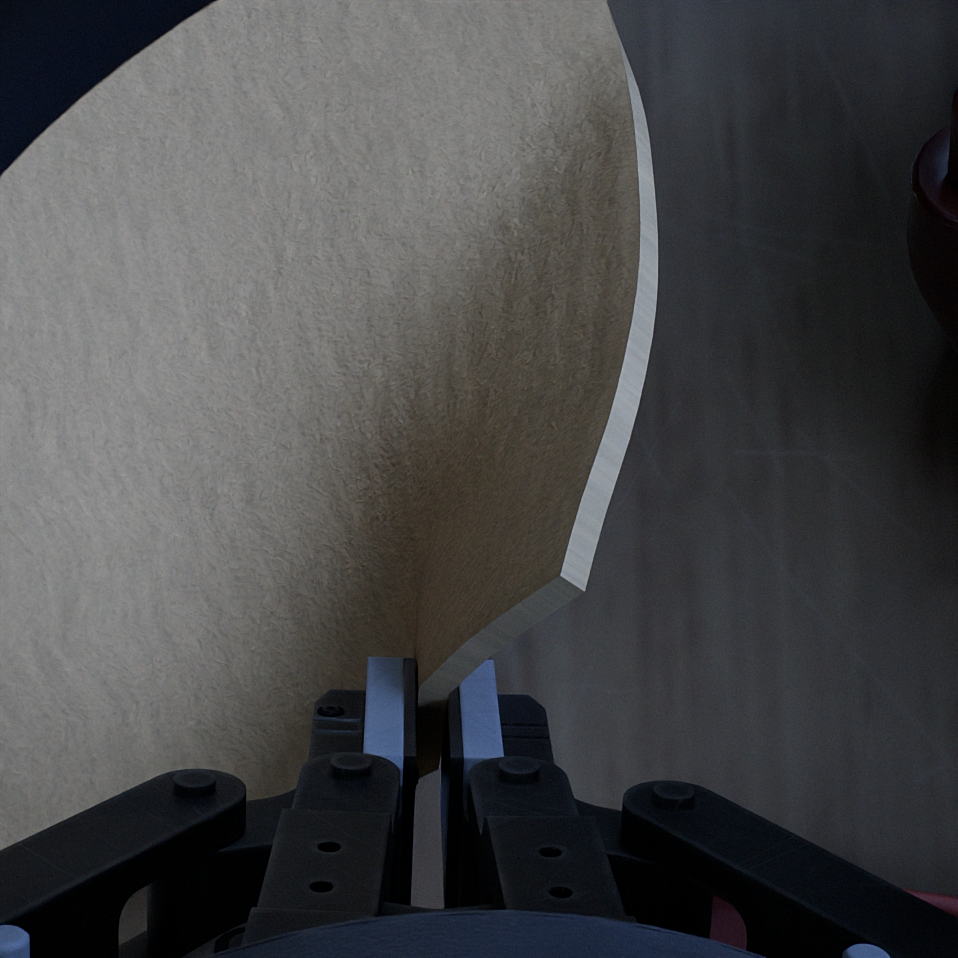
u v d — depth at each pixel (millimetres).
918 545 373
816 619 367
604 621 366
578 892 217
